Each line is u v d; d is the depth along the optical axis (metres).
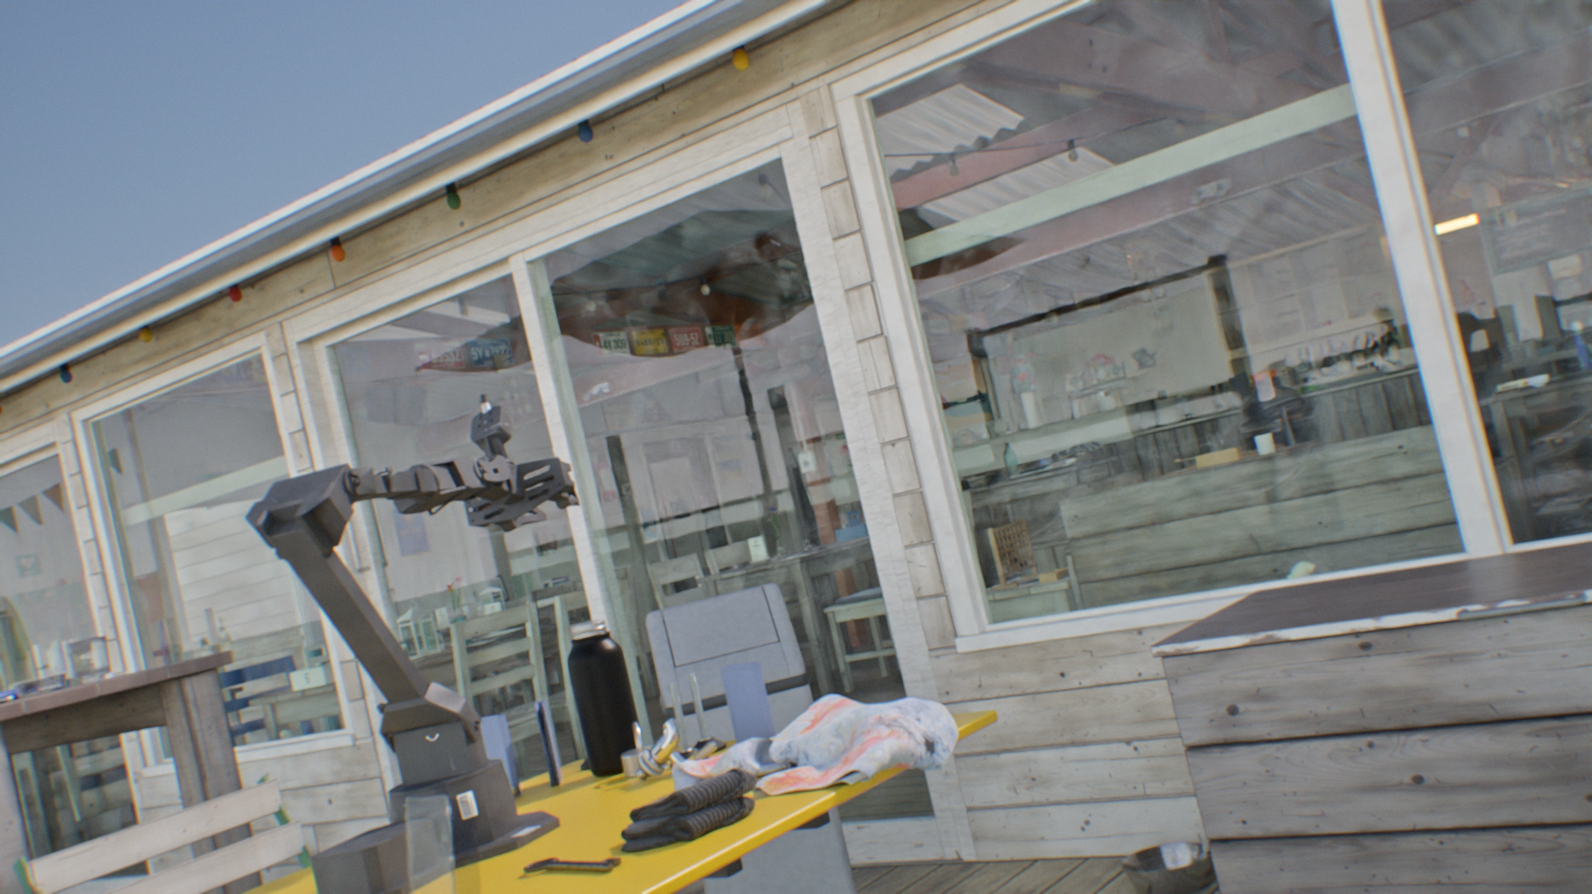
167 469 10.942
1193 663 2.902
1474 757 2.629
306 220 4.660
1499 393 7.669
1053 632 3.790
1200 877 3.365
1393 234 3.254
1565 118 11.589
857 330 4.050
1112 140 8.110
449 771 1.641
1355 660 2.726
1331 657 2.750
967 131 7.830
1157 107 5.464
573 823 1.655
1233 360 13.273
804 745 1.626
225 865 2.262
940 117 7.619
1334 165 8.168
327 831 5.660
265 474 5.821
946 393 13.808
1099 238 8.974
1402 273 3.252
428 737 1.647
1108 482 7.575
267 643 12.183
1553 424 11.754
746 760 1.659
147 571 10.669
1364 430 10.660
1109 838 3.782
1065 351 14.006
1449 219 12.875
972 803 4.005
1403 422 10.505
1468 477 3.221
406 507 1.755
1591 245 11.674
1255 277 13.083
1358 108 3.300
